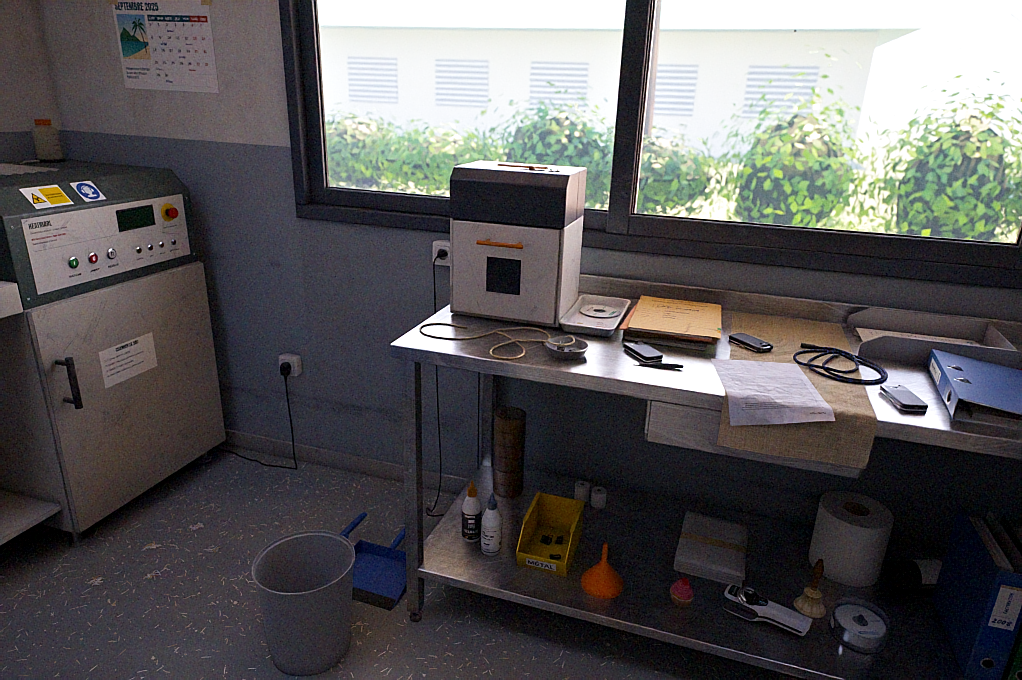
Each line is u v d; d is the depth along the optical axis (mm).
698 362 1707
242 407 2949
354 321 2626
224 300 2791
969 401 1427
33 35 2611
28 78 2613
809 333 1946
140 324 2403
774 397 1513
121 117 2658
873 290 2018
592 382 1613
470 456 2660
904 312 1948
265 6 2327
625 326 1836
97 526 2474
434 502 2677
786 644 1780
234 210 2633
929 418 1450
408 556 1998
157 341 2486
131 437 2437
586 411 2439
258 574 1879
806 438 1482
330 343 2695
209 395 2780
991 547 1690
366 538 2452
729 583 1984
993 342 1837
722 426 1525
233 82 2458
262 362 2834
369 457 2819
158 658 1924
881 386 1562
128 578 2224
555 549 2102
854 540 1953
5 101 2546
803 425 1478
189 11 2420
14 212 1971
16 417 2196
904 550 2172
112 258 2279
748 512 2369
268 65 2393
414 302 2516
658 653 1996
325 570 2026
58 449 2189
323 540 1999
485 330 1880
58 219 2088
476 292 1938
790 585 1994
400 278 2502
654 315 1909
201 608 2107
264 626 2045
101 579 2211
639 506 2344
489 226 1861
